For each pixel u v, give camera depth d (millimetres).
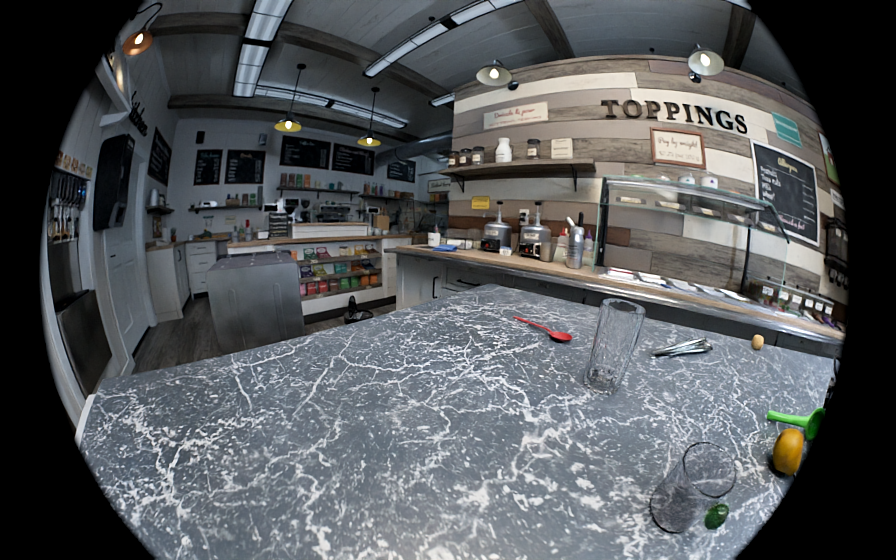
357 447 214
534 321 621
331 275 2418
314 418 244
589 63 1072
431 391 331
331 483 160
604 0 703
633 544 69
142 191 1069
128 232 917
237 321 999
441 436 245
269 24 835
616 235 1238
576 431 238
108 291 520
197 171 2274
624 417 243
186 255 2185
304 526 104
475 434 249
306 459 180
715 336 423
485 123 1721
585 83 1145
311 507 126
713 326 534
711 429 151
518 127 1552
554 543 101
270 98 2282
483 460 209
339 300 2540
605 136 1163
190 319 1795
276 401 254
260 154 3088
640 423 223
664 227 1022
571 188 1390
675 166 901
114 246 658
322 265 2456
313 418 243
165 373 202
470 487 175
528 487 169
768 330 317
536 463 199
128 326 825
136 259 1118
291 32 1097
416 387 338
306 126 3554
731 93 420
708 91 558
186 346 1315
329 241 2479
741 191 599
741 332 430
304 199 3958
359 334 497
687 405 221
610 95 1060
